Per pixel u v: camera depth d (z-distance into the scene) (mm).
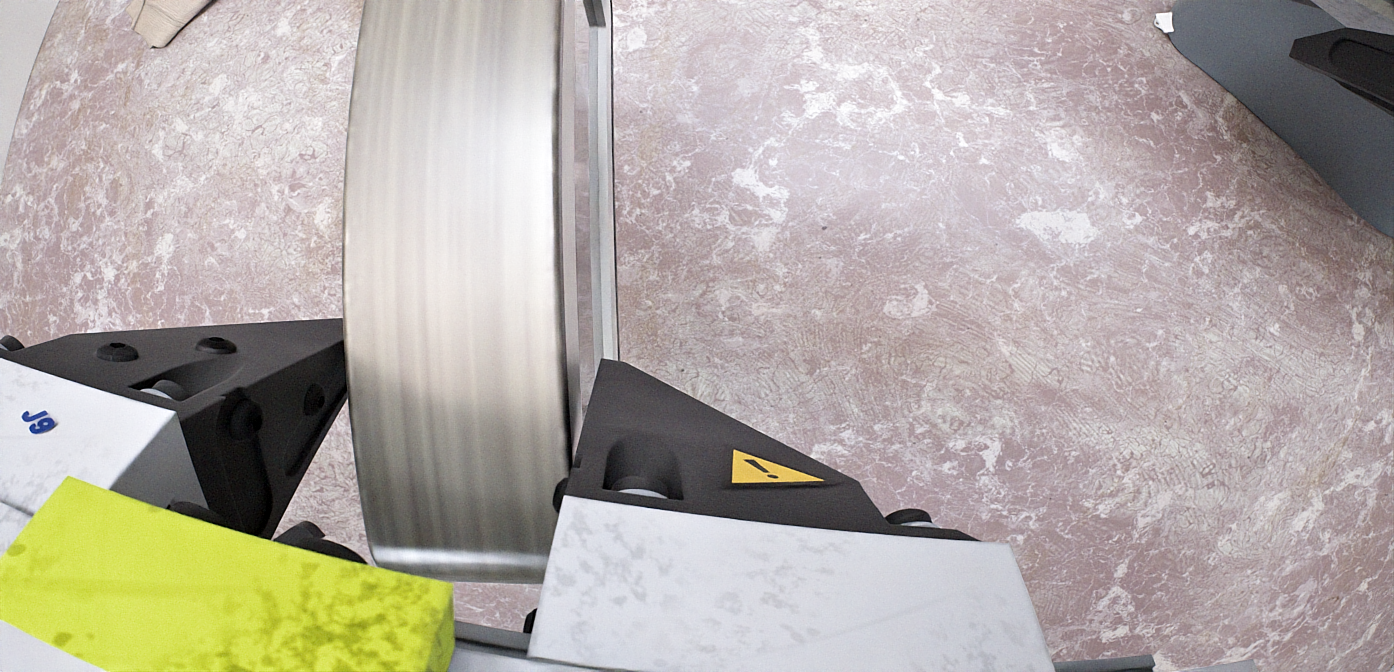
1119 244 316
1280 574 317
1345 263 298
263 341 96
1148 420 322
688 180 336
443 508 104
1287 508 314
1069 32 307
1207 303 312
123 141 372
